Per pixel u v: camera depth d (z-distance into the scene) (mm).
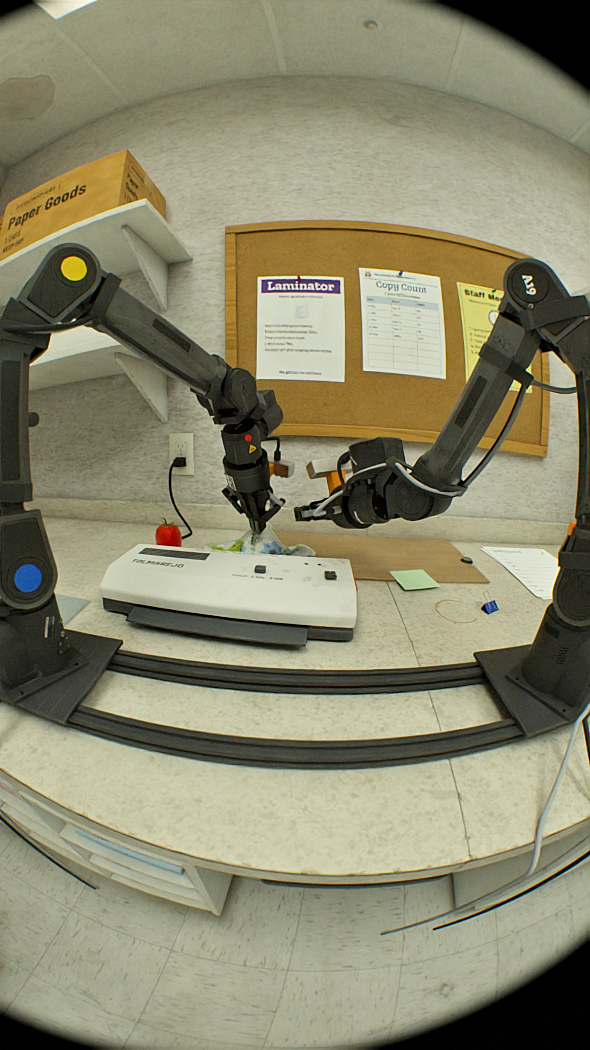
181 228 695
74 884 453
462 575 548
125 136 596
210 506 872
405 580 549
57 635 291
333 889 486
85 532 855
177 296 759
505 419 640
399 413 711
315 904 444
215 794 201
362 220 591
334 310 677
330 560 498
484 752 195
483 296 563
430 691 292
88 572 609
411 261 589
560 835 83
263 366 755
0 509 244
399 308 636
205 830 168
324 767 216
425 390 680
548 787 127
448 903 318
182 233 700
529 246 466
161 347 342
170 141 590
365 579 569
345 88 389
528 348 208
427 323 629
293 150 547
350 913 391
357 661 359
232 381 418
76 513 983
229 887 522
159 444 883
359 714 278
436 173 471
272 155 566
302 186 590
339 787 200
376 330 667
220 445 846
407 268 599
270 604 410
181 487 902
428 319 626
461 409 286
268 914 426
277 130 525
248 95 472
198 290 743
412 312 631
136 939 313
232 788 207
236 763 227
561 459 623
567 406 578
